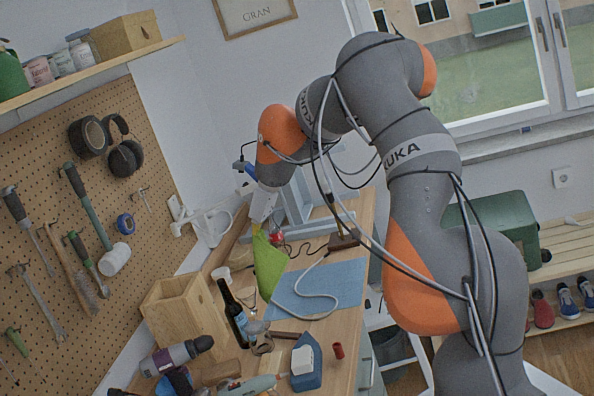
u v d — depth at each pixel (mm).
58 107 1393
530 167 2303
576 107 2308
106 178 1547
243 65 2345
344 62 958
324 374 1333
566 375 2112
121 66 1801
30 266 1172
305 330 1483
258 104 2405
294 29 2247
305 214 2299
